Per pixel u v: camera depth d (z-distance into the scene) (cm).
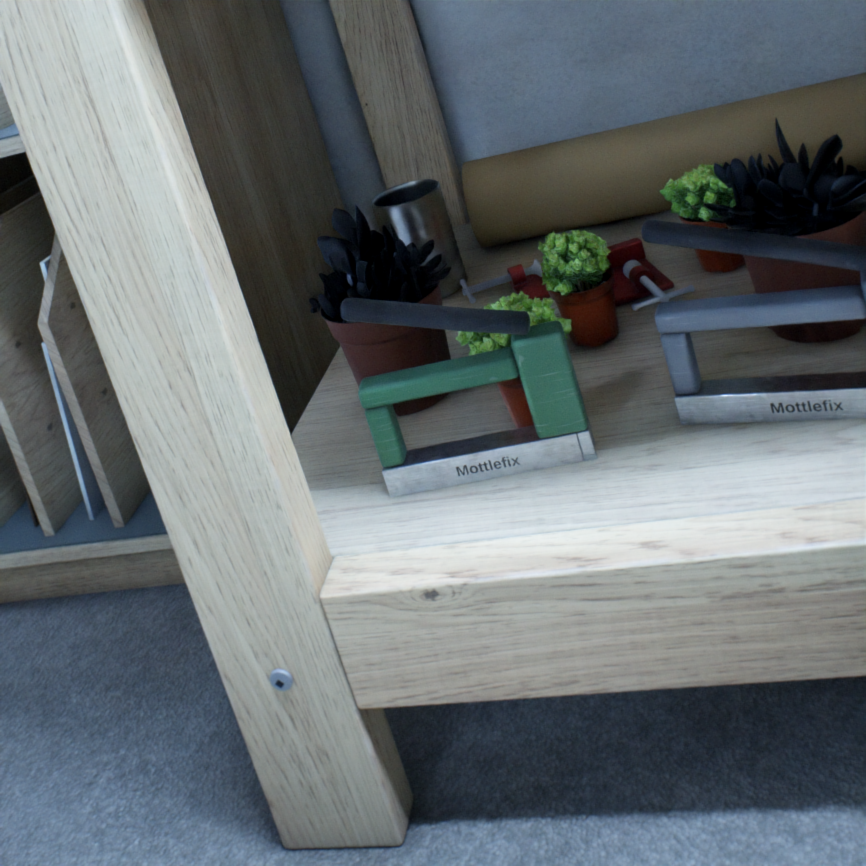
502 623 61.4
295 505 63.9
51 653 98.0
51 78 58.9
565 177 107.9
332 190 130.4
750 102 106.3
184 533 64.8
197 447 63.0
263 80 117.3
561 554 61.1
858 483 59.8
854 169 78.2
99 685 91.6
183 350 61.5
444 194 124.6
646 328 85.6
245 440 62.1
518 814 67.4
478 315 68.9
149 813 76.1
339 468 77.7
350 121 131.8
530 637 61.2
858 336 75.2
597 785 67.8
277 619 64.9
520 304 75.1
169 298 60.8
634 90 123.1
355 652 64.2
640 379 78.0
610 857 62.8
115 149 59.1
